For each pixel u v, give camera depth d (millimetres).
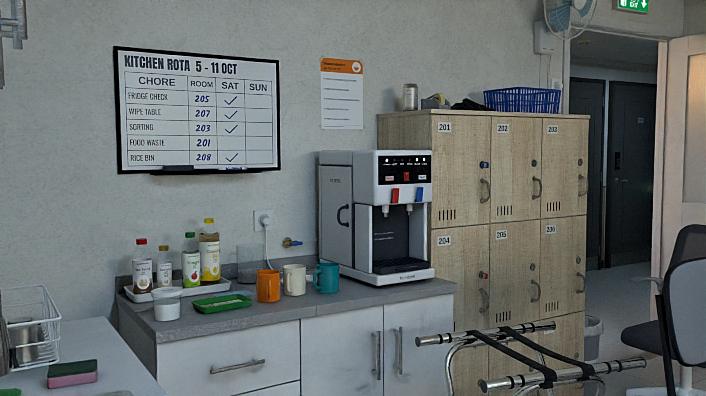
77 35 2025
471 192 2495
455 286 2247
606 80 6751
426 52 2809
